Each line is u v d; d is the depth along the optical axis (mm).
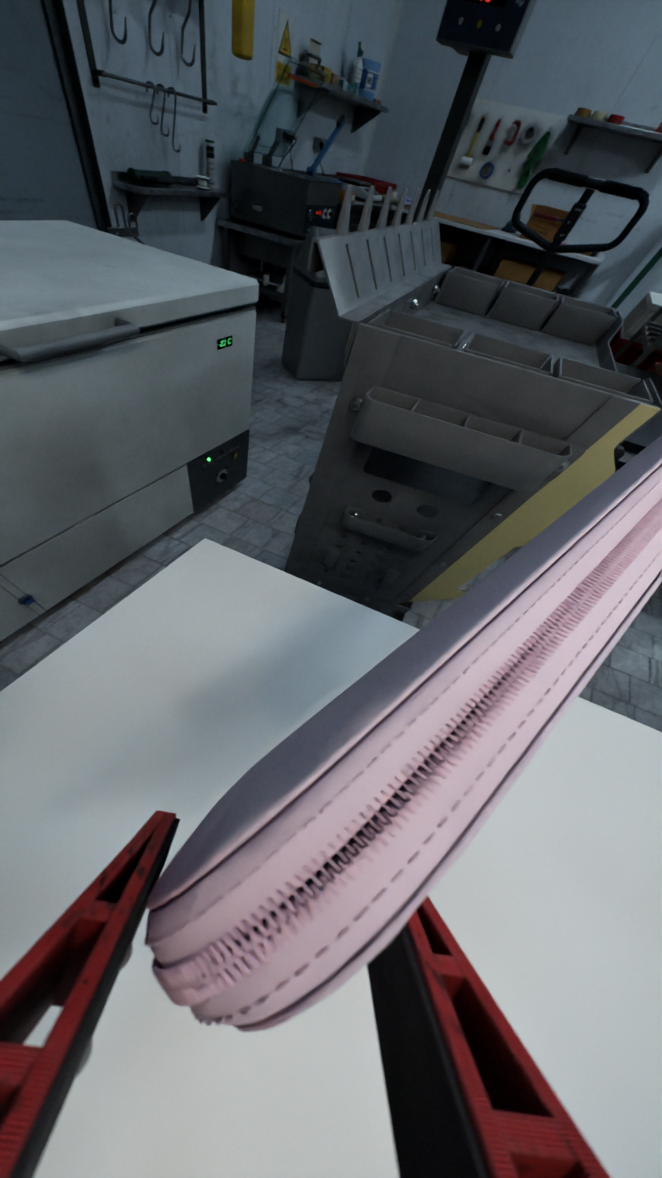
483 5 1078
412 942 54
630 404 391
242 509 1600
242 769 306
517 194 3436
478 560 679
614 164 3089
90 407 802
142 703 326
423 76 3131
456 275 706
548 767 347
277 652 379
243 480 1729
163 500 1248
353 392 482
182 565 431
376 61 3079
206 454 1289
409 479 746
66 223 1035
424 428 442
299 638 393
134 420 926
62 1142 186
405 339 412
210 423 1195
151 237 2480
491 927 266
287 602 421
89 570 1155
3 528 812
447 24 1126
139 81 1889
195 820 279
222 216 2810
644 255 3417
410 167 3579
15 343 610
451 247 3484
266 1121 199
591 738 372
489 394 432
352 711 59
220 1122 197
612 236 3402
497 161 3324
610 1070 231
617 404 395
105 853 259
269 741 323
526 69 2907
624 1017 247
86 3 1636
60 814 269
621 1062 234
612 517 86
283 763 55
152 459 1073
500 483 472
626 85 2788
